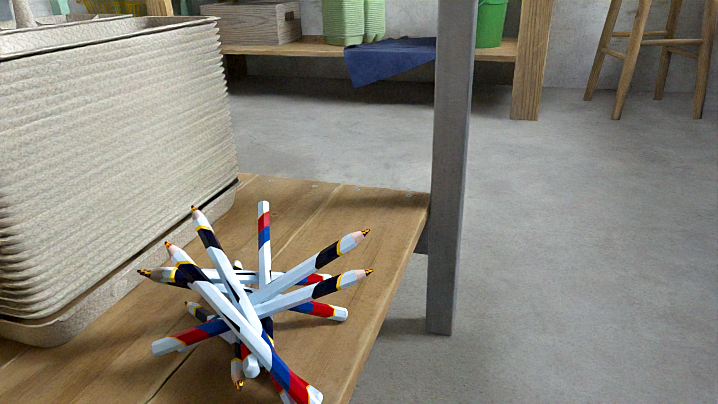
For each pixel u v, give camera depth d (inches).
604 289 30.30
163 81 17.79
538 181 45.58
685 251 34.00
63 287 14.54
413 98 75.65
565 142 55.28
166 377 14.04
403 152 53.68
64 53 13.76
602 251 34.28
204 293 13.36
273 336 15.49
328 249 14.66
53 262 14.06
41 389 13.75
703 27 58.39
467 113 21.51
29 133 13.19
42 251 13.84
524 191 43.66
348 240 14.67
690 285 30.44
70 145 14.27
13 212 12.90
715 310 28.21
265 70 95.04
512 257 33.88
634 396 22.80
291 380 12.53
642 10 57.66
